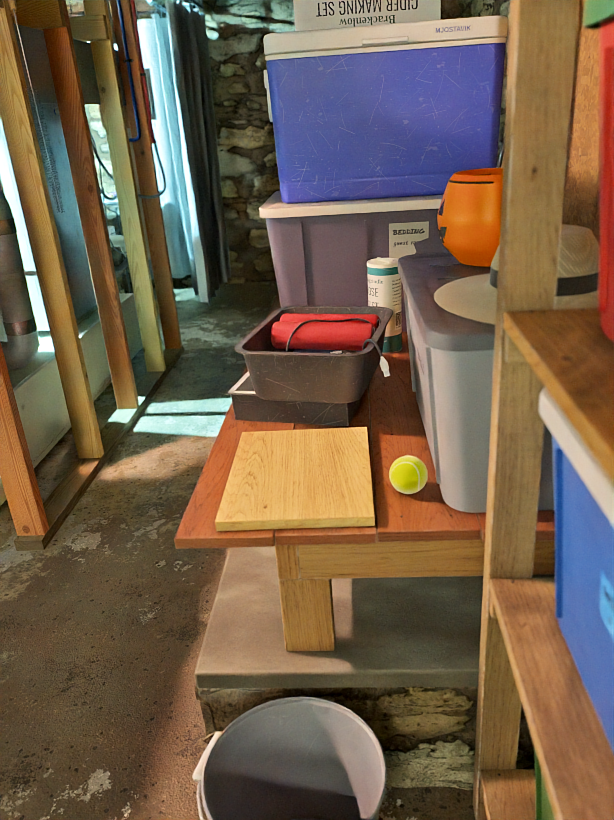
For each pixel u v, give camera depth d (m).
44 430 2.618
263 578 1.427
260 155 4.933
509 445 0.905
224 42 4.639
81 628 1.752
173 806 1.279
